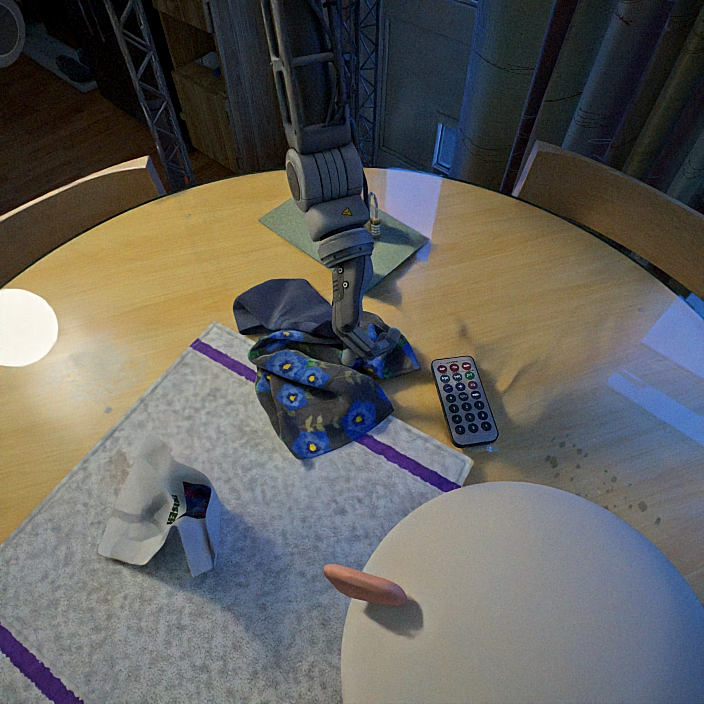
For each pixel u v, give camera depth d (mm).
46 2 2778
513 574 275
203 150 2102
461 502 341
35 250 884
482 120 1317
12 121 2406
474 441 593
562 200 934
